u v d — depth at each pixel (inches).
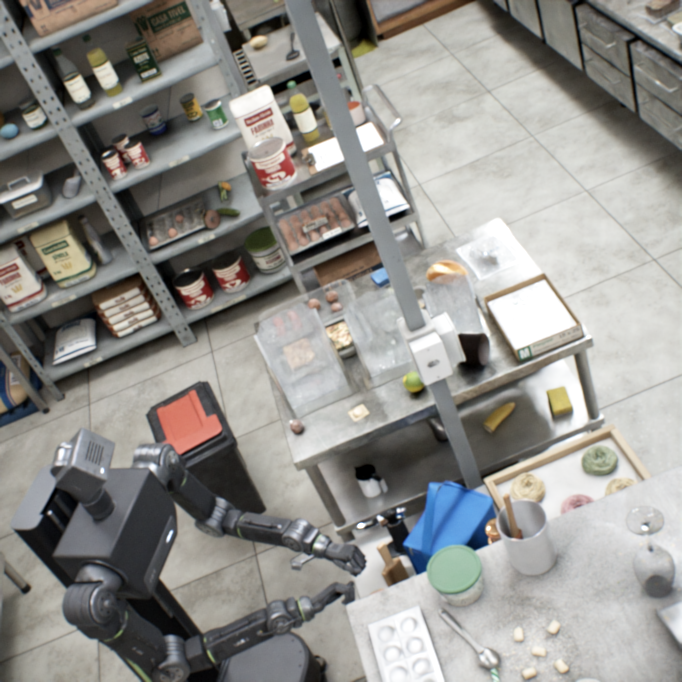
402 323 93.16
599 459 98.08
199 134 165.61
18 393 182.33
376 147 148.07
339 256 164.94
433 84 230.95
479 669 76.04
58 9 144.40
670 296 150.28
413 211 154.54
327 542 96.22
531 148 195.35
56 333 189.32
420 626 79.90
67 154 175.35
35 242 168.41
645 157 179.79
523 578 80.80
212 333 184.96
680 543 78.27
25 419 184.78
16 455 177.20
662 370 139.56
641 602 75.60
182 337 183.18
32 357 178.15
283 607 92.60
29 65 146.82
